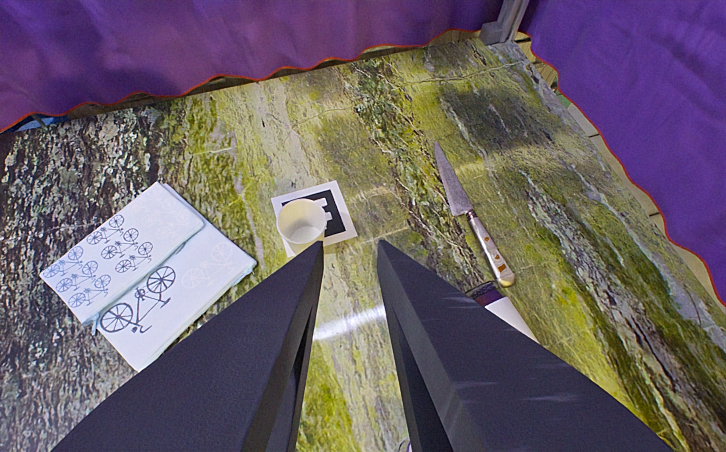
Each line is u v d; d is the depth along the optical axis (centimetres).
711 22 42.4
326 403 42.5
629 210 54.4
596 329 46.5
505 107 63.7
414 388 7.5
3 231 52.3
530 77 67.1
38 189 55.6
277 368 5.5
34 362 44.4
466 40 71.7
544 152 59.3
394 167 57.8
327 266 50.2
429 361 6.0
